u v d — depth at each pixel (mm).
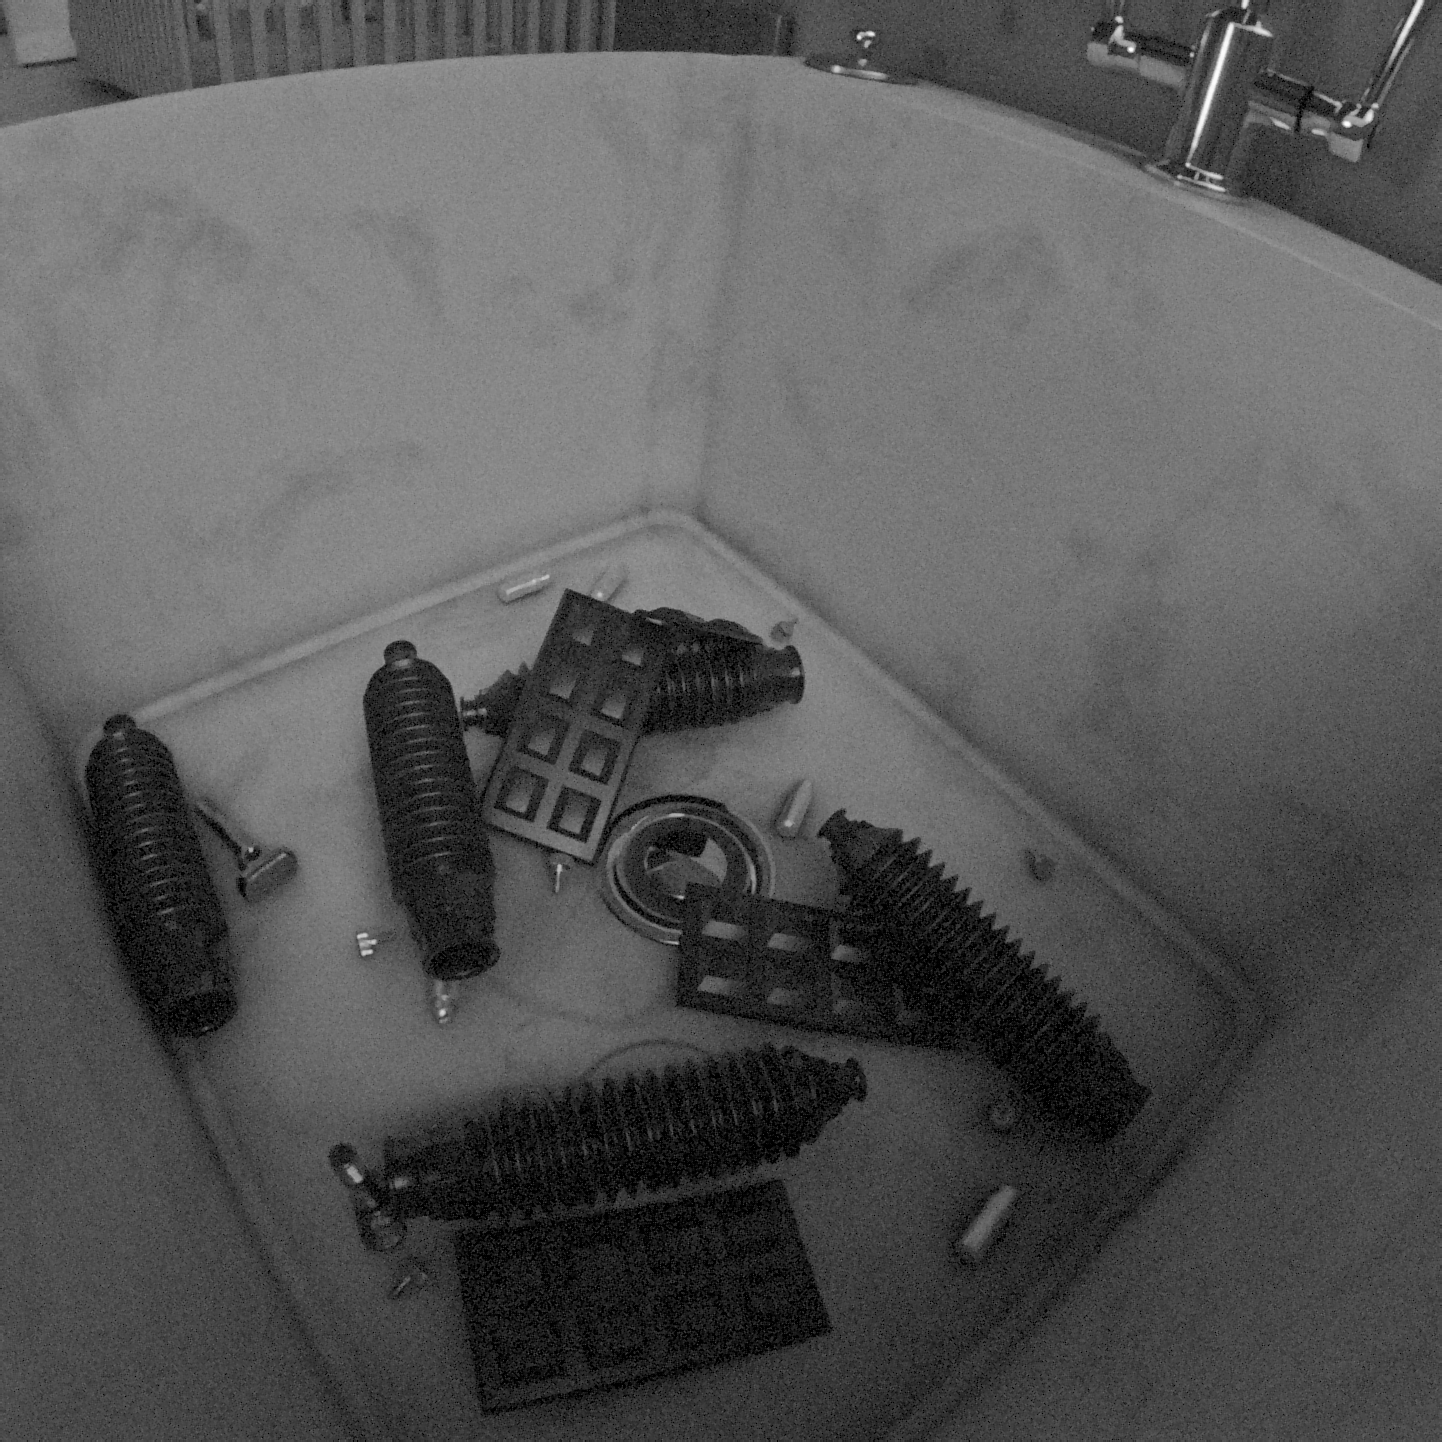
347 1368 281
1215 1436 136
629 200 500
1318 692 352
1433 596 299
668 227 528
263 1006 378
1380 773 338
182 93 326
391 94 383
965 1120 372
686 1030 394
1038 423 420
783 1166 354
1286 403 322
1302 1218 189
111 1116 225
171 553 449
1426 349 271
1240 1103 331
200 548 459
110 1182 195
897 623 543
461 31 653
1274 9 299
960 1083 385
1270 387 325
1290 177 369
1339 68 326
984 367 432
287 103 356
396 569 552
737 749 514
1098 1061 351
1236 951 423
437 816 397
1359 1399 109
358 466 495
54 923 270
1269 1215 209
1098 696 447
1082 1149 364
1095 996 420
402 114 392
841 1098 344
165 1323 174
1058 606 448
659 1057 384
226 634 498
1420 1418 94
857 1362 300
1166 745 423
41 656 424
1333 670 343
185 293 379
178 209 355
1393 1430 96
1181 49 332
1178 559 387
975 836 485
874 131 424
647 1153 315
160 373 393
